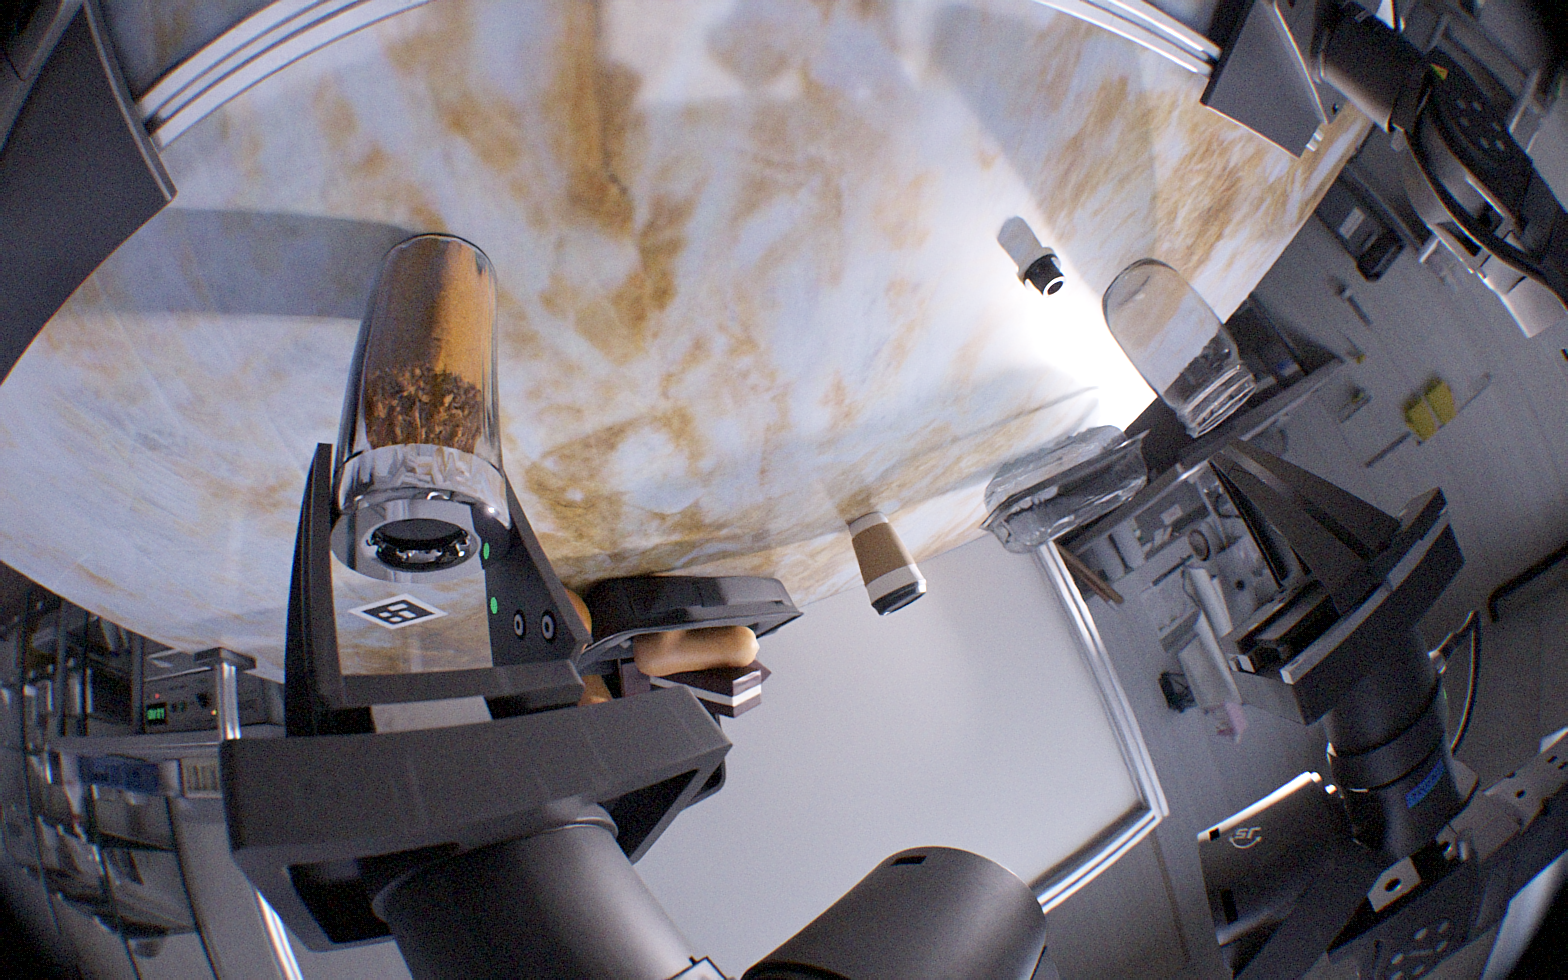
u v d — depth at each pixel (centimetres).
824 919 9.1
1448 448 100.0
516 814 6.1
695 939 59.5
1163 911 97.6
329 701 5.6
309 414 16.9
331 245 11.9
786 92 14.4
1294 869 7.7
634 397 25.9
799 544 57.6
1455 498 96.8
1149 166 21.7
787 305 24.1
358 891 6.1
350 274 13.2
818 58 13.5
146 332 8.6
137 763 44.7
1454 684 71.2
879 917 8.4
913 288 26.0
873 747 79.0
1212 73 13.7
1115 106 17.5
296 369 14.8
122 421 9.8
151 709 47.5
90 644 69.7
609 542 39.7
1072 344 38.6
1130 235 27.4
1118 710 79.2
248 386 13.8
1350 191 104.6
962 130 17.6
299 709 8.0
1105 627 152.7
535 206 14.8
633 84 12.5
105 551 12.7
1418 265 96.8
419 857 5.3
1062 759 78.1
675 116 14.0
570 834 7.3
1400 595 7.9
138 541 14.5
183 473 14.3
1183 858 107.7
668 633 49.3
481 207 13.9
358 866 5.4
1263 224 30.8
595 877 6.7
